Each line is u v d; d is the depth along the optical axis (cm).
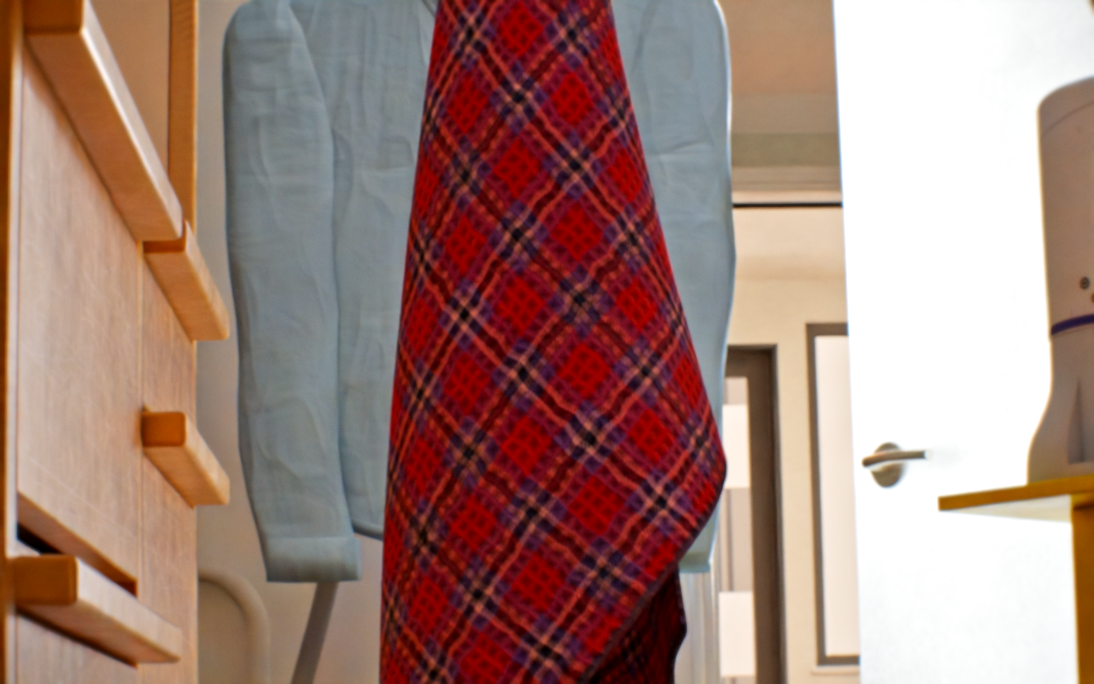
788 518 978.7
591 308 113.0
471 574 111.2
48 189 114.7
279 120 260.7
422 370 114.9
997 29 352.9
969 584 347.8
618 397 112.0
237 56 262.6
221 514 287.1
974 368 350.7
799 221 895.3
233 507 287.2
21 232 107.3
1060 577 336.9
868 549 361.3
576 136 115.5
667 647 112.8
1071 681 333.9
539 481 111.0
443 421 113.5
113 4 183.2
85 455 125.4
